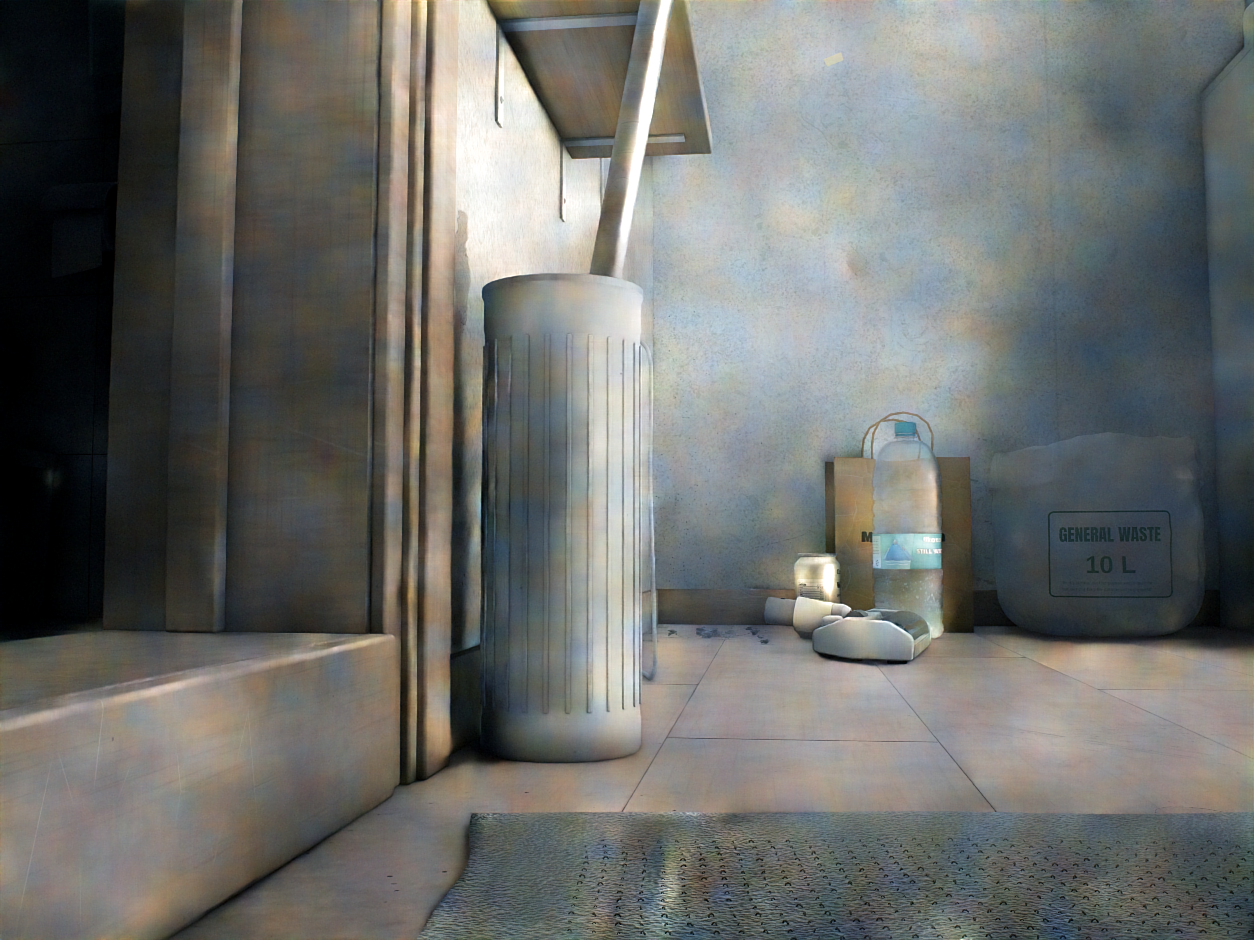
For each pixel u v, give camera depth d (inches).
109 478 25.29
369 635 23.94
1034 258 78.02
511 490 28.79
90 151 86.57
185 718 15.63
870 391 78.76
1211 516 75.52
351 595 24.44
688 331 80.54
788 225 80.19
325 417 24.77
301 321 24.99
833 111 80.34
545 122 43.80
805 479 78.89
